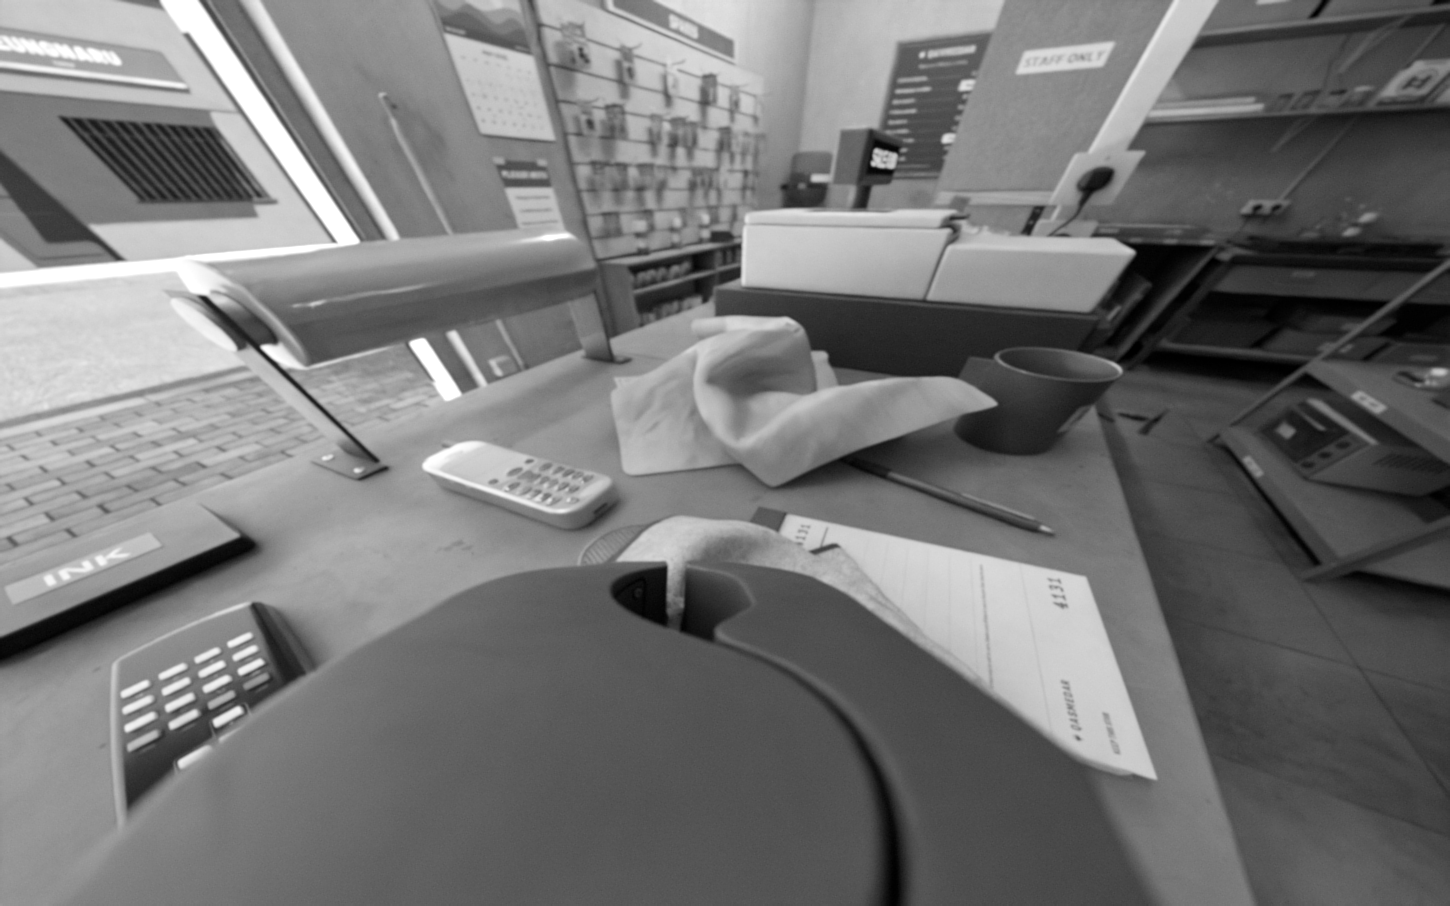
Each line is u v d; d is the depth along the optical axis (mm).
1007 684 161
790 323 285
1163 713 160
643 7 1465
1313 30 1749
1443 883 656
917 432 345
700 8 1698
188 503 274
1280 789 760
